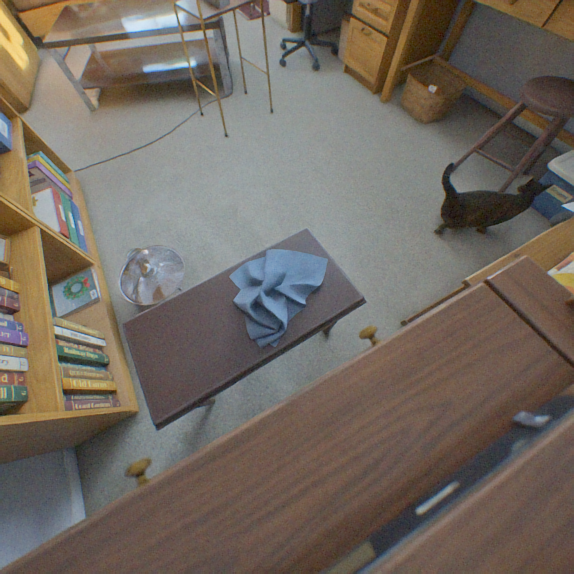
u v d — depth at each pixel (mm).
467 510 254
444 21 1720
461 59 1815
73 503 894
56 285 1225
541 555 238
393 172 1574
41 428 665
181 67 1952
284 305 703
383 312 1187
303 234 827
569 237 771
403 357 377
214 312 725
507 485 261
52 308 1170
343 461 326
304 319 702
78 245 1256
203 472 328
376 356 380
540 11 1027
